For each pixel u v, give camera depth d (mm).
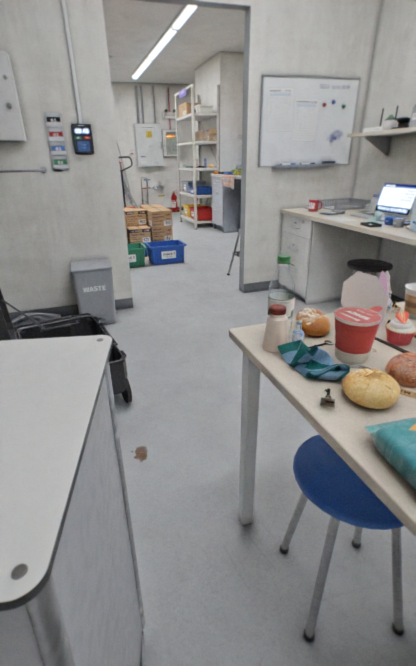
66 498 342
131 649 761
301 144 3099
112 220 2890
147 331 2763
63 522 326
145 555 1204
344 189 3393
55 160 2603
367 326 801
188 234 6203
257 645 982
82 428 431
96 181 2750
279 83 2863
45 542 303
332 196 3384
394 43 2818
